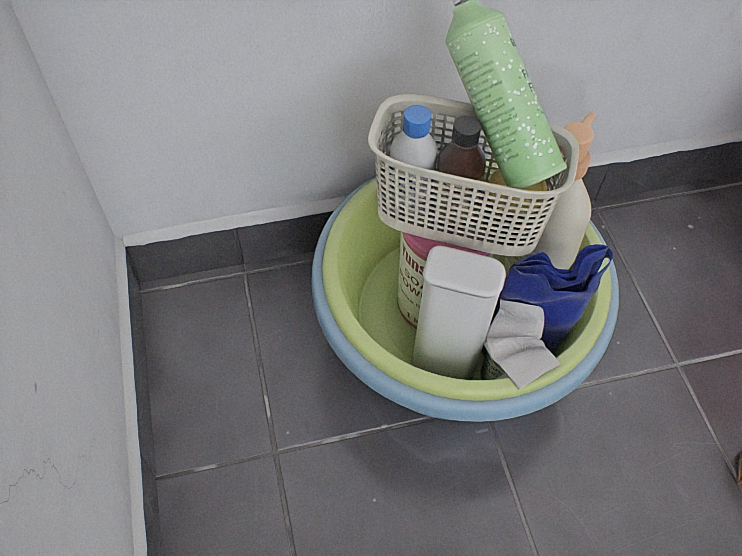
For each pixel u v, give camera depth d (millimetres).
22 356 582
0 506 486
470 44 744
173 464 999
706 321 1138
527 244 878
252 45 851
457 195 795
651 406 1059
